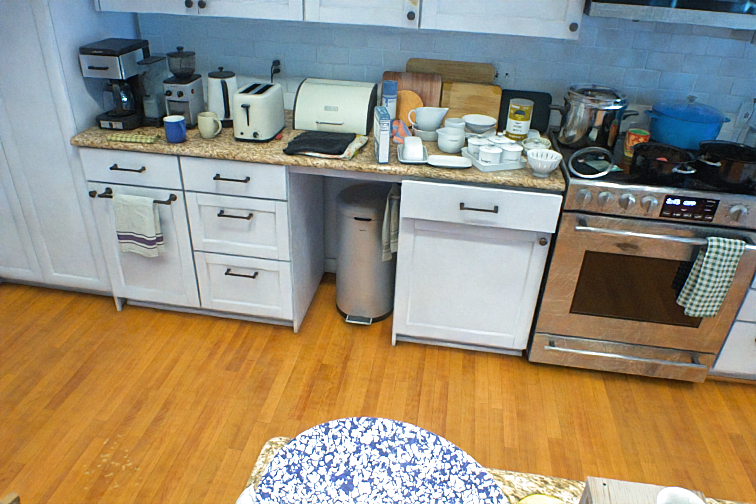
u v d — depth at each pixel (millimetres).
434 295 2368
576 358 2367
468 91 2457
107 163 2283
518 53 2406
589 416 2240
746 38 2232
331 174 2179
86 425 2094
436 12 2084
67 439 2032
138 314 2708
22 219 2545
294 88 2640
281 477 814
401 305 2411
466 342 2578
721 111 2390
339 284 2691
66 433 2056
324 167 2124
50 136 2306
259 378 2360
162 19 2571
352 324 2709
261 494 775
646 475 1995
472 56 2443
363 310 2679
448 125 2303
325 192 2877
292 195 2296
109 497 1833
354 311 2693
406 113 2489
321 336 2620
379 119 2030
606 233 1990
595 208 2017
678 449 2103
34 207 2506
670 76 2353
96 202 2391
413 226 2209
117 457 1975
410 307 2419
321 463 859
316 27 2485
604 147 2237
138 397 2233
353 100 2381
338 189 2856
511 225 2091
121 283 2602
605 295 2484
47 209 2501
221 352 2493
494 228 2159
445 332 2448
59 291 2846
